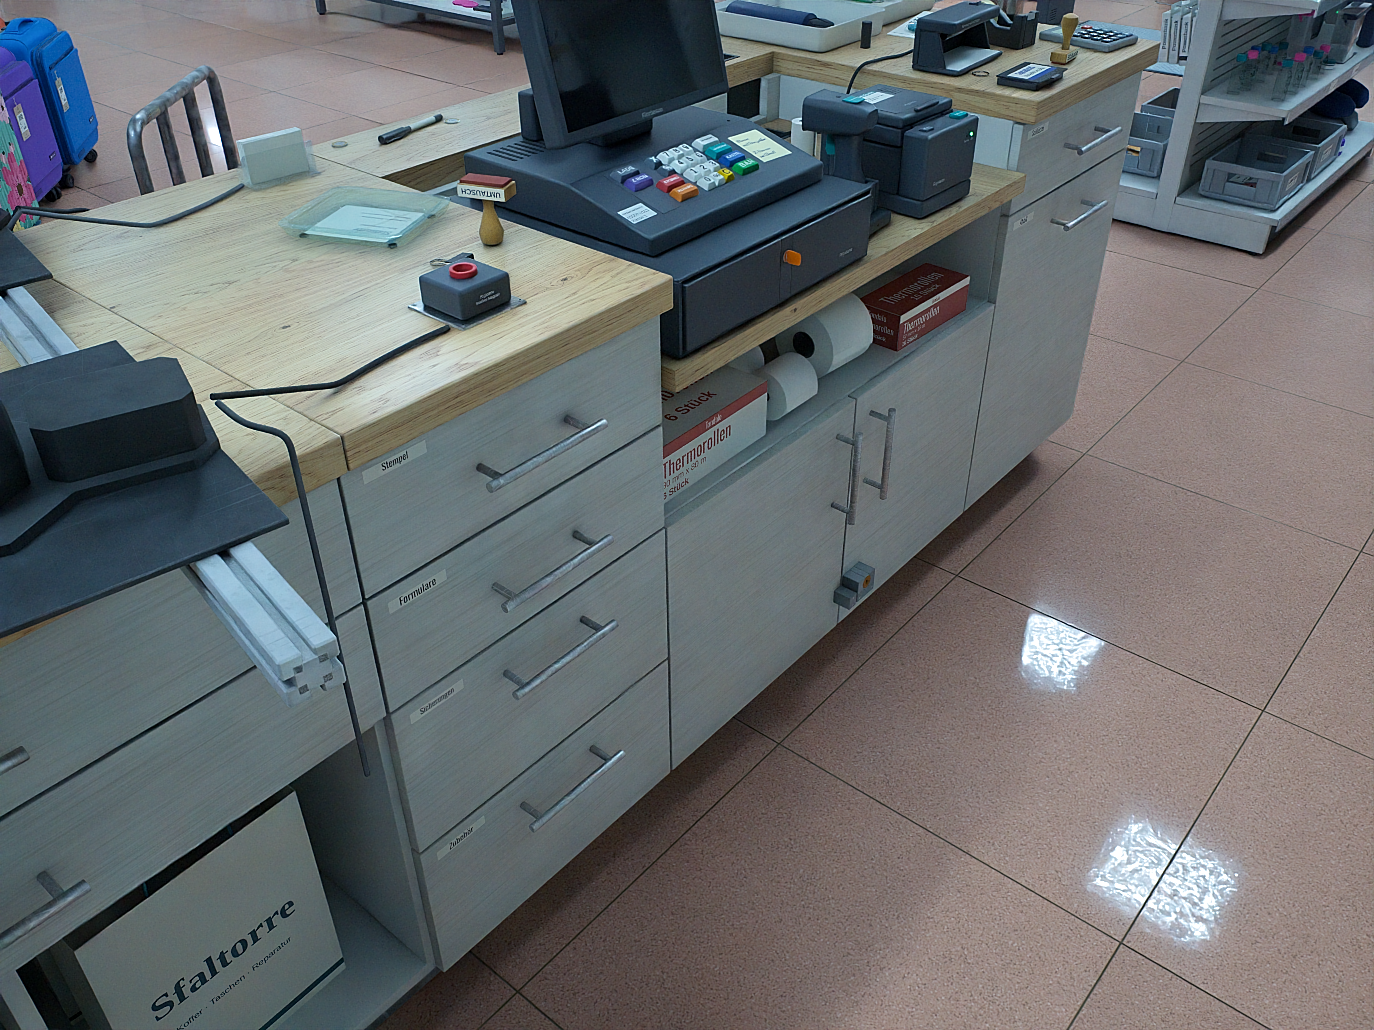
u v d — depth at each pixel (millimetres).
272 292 1286
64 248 1395
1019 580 2337
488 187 1342
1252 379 3021
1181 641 2182
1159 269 3608
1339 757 1940
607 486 1397
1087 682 2093
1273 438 2779
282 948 1387
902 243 1703
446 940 1482
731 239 1443
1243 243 3693
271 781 1147
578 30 1417
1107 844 1796
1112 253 3715
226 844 1256
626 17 1470
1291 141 3845
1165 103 4366
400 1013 1573
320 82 5478
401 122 1808
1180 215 3782
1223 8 3450
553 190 1451
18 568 799
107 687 965
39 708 924
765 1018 1563
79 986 1226
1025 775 1913
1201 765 1928
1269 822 1829
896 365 1903
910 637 2197
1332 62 3807
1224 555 2401
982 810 1853
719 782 1905
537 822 1473
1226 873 1750
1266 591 2303
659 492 1487
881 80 2048
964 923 1682
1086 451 2737
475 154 1528
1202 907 1701
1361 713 2024
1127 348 3170
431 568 1213
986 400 2230
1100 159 2233
